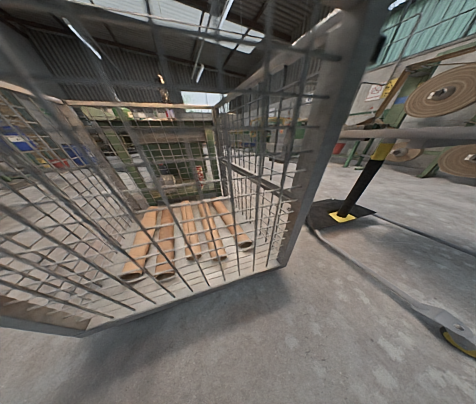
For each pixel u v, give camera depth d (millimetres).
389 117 1906
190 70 5474
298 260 672
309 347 399
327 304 497
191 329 442
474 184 1526
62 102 522
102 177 160
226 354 390
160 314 481
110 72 4876
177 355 391
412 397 321
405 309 478
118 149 790
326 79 189
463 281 561
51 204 1309
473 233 816
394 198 1258
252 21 3107
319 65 3094
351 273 604
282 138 2506
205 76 5738
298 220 345
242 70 5516
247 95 6005
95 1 2984
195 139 935
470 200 1190
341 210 840
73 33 3865
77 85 4811
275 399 322
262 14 3032
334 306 491
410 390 329
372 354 384
